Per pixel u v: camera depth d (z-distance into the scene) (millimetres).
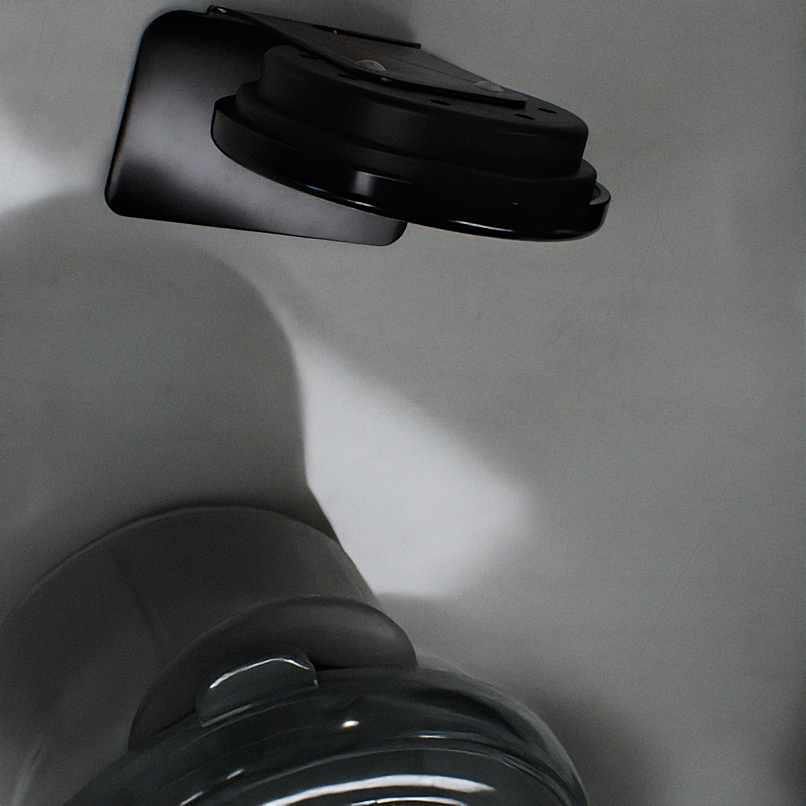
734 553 400
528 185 230
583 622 392
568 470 363
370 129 227
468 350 335
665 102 321
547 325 339
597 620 393
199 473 325
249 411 322
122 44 273
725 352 363
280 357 318
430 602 368
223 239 299
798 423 384
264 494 334
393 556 357
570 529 373
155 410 313
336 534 347
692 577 398
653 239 338
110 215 288
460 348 334
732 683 426
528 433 353
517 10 298
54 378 301
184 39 275
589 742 416
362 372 327
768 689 434
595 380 353
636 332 350
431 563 362
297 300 312
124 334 302
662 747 429
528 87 308
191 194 291
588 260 335
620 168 326
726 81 324
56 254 288
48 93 272
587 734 414
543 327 339
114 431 312
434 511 354
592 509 373
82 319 297
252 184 294
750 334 363
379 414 335
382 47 272
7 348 294
